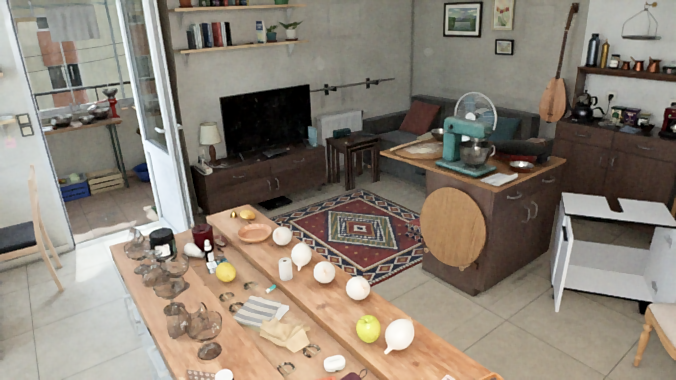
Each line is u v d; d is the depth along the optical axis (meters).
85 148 4.937
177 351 1.298
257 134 4.184
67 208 4.474
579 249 2.873
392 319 1.404
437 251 2.889
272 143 4.312
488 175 2.689
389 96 5.331
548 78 4.047
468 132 2.655
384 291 2.943
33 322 2.736
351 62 4.840
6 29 2.941
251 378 1.192
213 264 1.783
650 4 3.144
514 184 2.583
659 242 2.548
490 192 2.524
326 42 4.570
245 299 1.591
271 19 4.127
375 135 4.710
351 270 3.188
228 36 3.792
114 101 4.754
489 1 4.328
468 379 1.157
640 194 3.275
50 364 2.384
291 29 4.099
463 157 2.695
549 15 3.882
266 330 1.375
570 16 3.662
